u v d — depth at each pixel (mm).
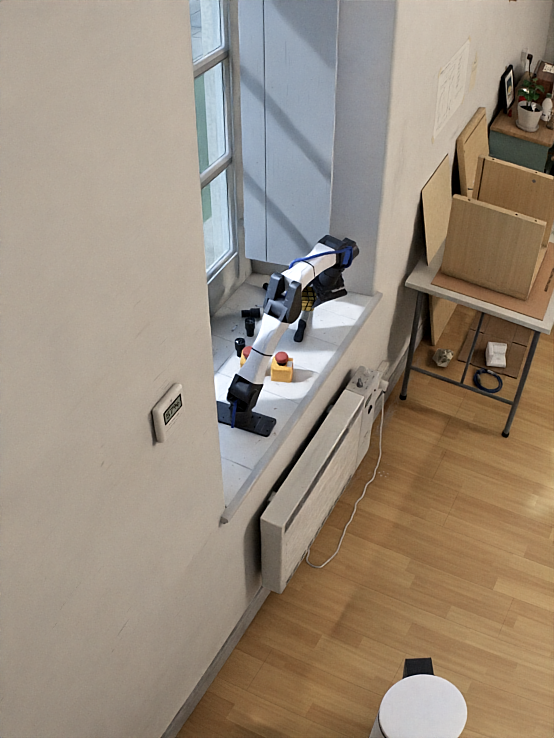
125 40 1041
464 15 2650
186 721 2445
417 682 2111
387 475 3202
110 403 1368
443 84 2673
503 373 3604
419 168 2740
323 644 2658
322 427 2566
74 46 952
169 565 1876
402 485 3163
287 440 2396
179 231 1380
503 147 3720
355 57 2143
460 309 3949
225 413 2339
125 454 1482
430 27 2315
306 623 2722
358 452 2892
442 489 3143
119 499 1520
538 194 2974
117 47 1032
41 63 910
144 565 1738
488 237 2816
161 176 1263
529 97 3505
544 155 3627
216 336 2597
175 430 1649
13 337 1062
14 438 1140
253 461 2220
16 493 1190
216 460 1920
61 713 1589
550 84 3725
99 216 1149
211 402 1771
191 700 2422
